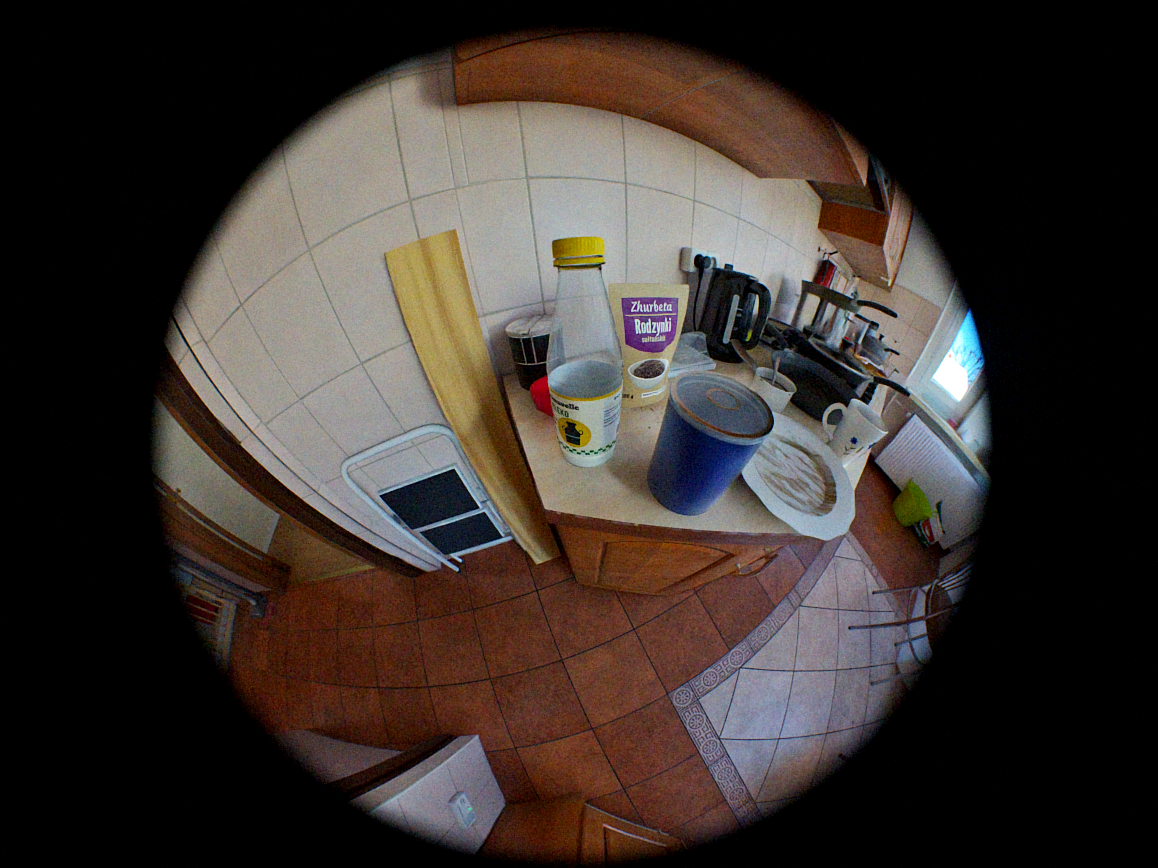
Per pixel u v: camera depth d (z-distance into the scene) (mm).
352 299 243
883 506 749
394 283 251
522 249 317
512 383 463
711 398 168
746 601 721
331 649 541
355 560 950
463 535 775
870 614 388
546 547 905
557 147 187
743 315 397
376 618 735
